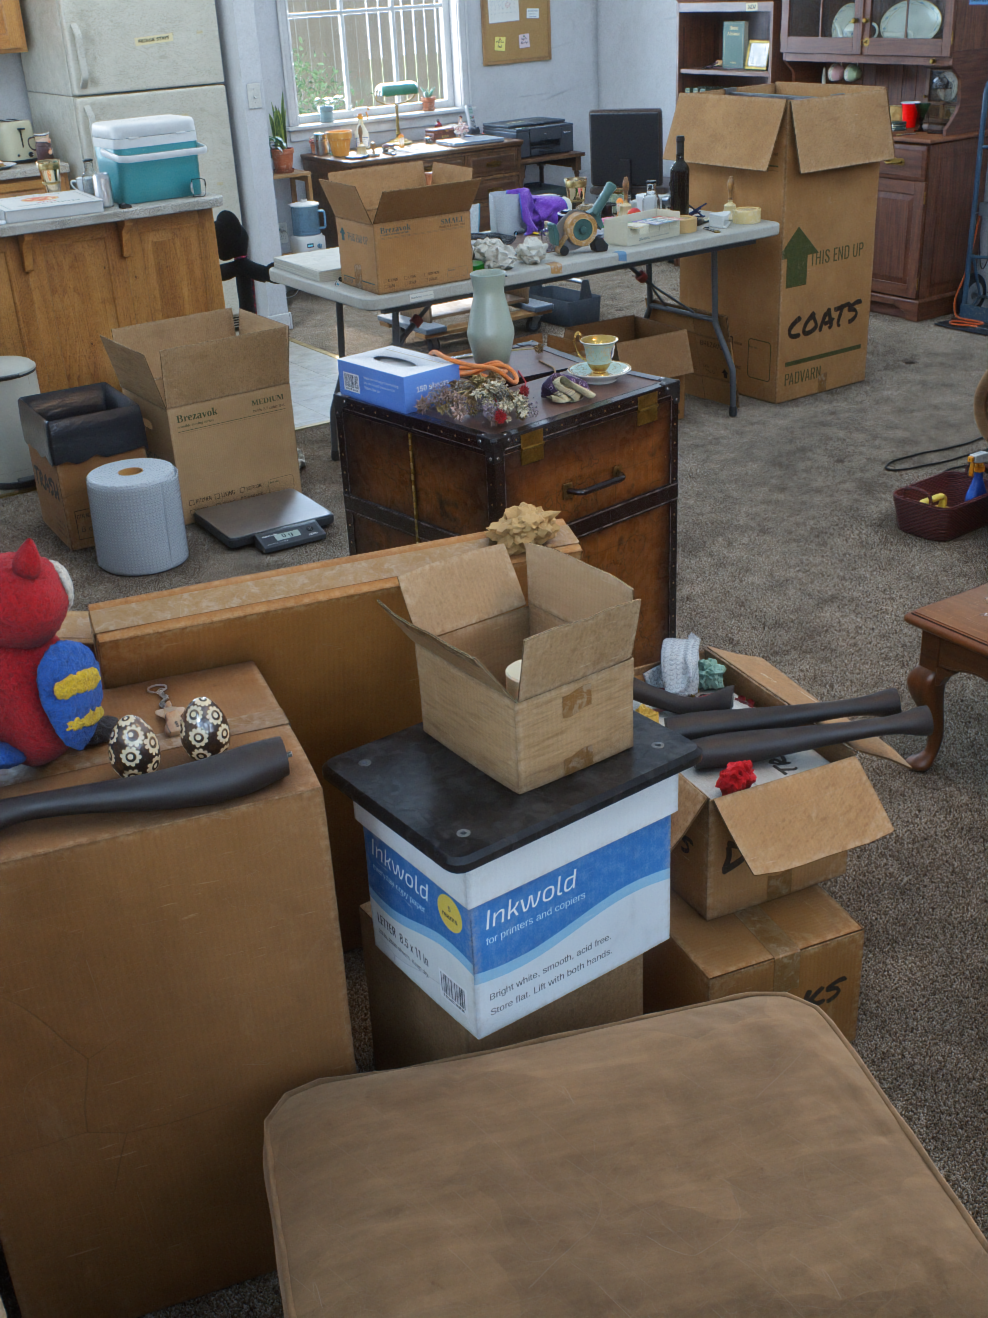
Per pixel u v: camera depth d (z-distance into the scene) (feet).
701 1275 4.957
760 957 7.406
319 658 7.006
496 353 10.592
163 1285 6.490
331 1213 5.298
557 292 24.501
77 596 14.234
